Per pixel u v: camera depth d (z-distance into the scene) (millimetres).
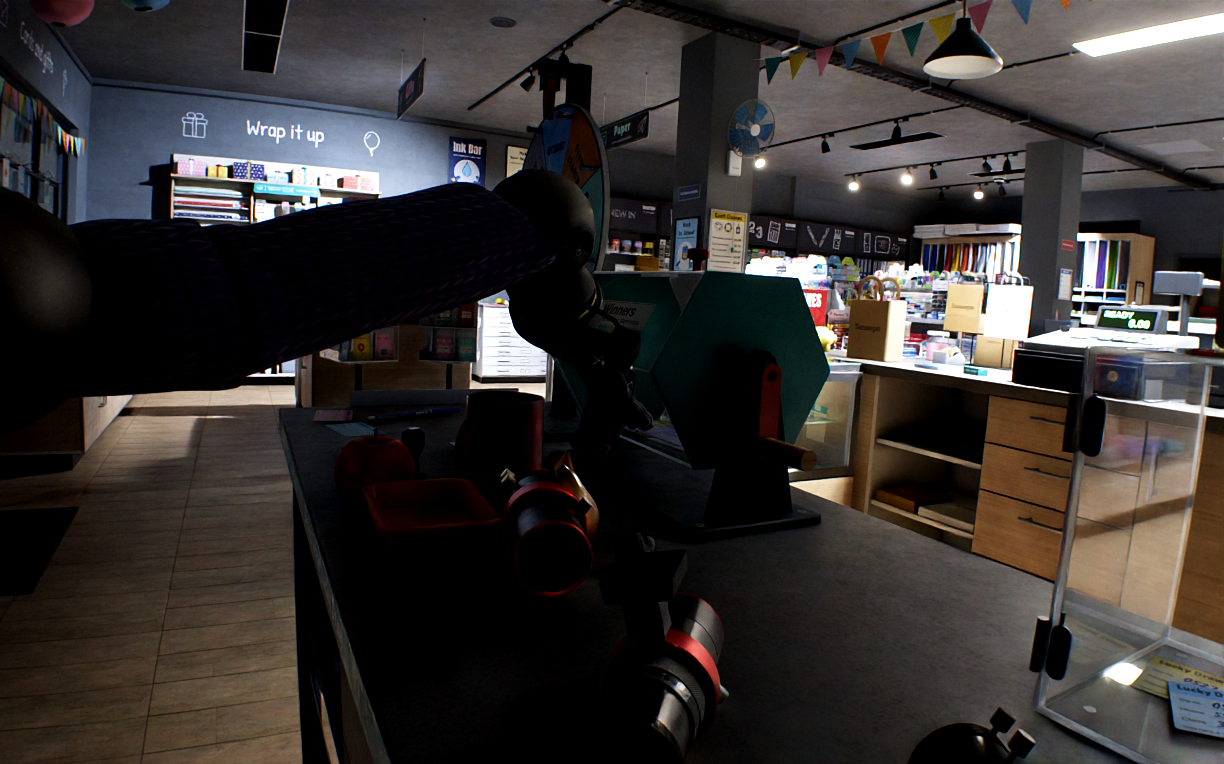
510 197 417
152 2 3303
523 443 721
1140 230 9344
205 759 1536
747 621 472
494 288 401
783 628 464
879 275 9199
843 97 6443
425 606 467
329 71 6385
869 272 11317
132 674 1841
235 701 1782
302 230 321
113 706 1682
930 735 275
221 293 281
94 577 2415
